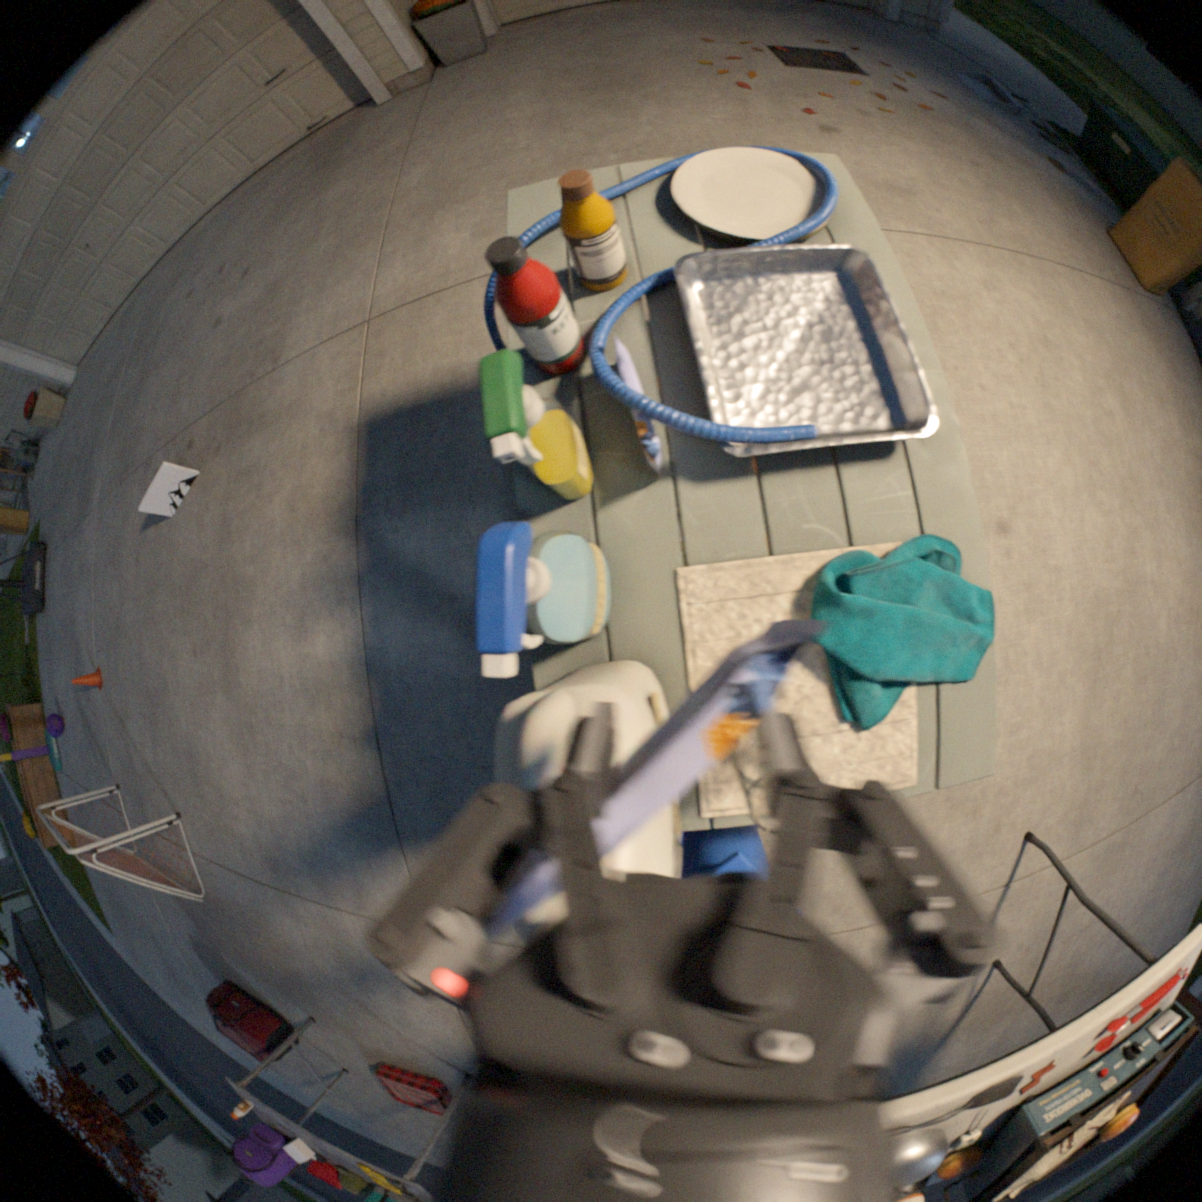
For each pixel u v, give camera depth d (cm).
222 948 142.5
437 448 119.0
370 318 125.7
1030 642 92.8
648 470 47.3
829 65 98.1
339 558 123.9
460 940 7.9
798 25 99.5
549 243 49.8
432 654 118.0
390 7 67.8
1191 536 77.5
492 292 52.6
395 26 81.8
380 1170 54.1
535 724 25.1
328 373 127.5
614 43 115.3
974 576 41.5
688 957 6.9
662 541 47.0
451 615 117.2
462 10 88.9
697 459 46.6
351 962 124.7
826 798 10.7
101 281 146.4
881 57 93.0
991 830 92.9
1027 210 87.2
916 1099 30.0
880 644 40.1
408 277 123.6
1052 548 91.7
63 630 180.8
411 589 119.3
